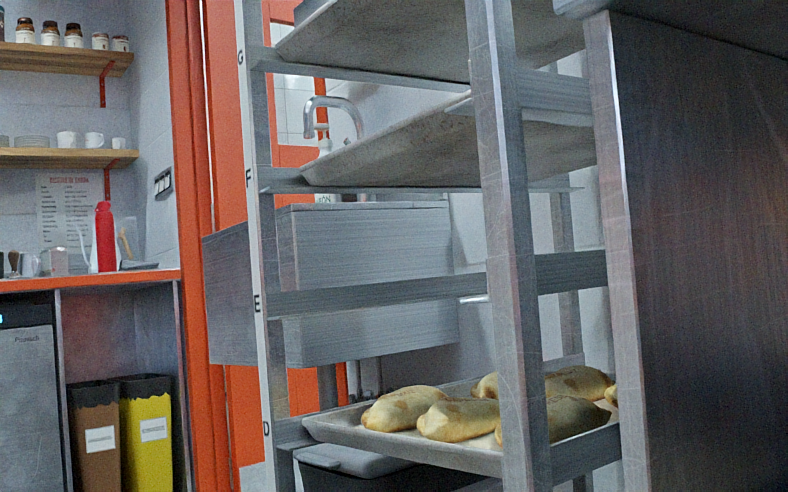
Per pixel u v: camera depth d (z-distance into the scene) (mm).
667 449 378
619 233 378
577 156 753
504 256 447
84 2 3094
